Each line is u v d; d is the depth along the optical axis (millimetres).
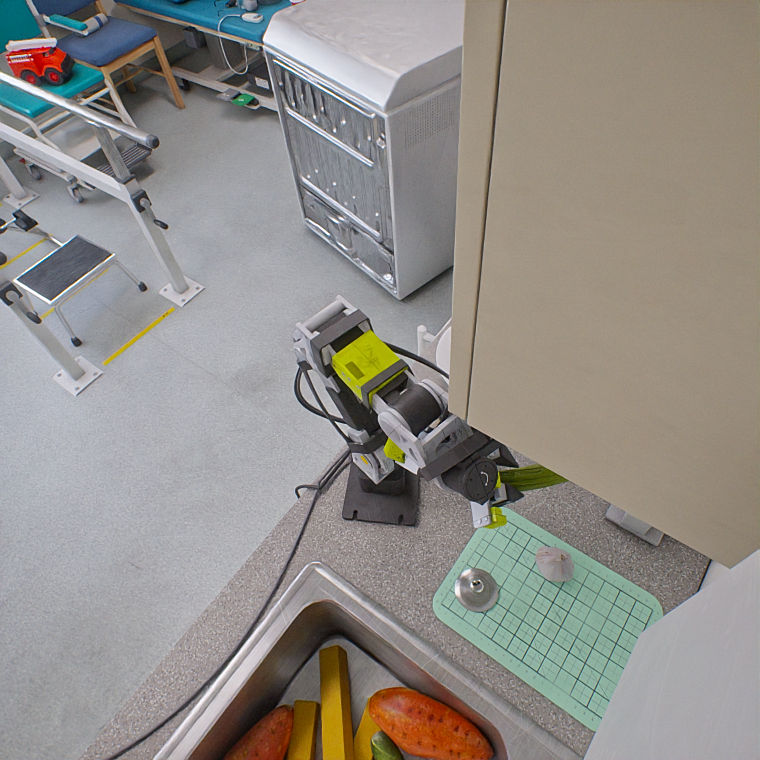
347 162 2143
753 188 207
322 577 917
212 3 3170
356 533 958
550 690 798
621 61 204
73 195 3070
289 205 2969
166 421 2218
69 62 2849
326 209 2525
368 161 2036
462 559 915
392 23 1942
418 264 2371
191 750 790
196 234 2887
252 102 3384
